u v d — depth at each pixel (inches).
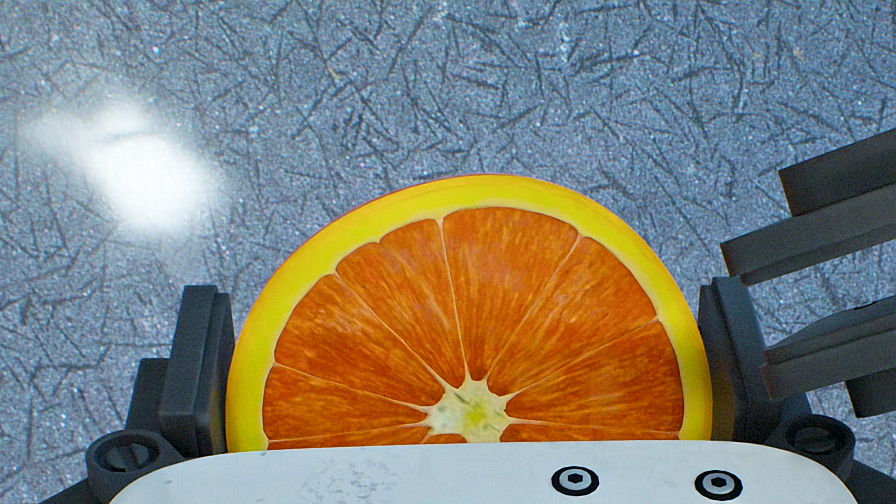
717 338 10.43
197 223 17.55
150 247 17.55
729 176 17.93
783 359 9.17
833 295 18.16
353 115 17.55
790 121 17.91
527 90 17.66
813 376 9.06
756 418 9.86
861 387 9.30
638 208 17.89
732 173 17.93
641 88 17.75
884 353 8.84
